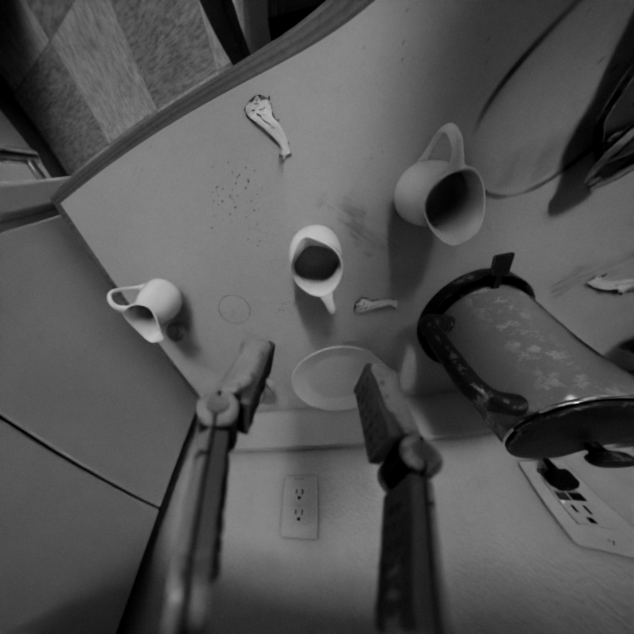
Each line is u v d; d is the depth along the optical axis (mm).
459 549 295
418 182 194
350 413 517
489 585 258
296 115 210
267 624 305
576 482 279
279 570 357
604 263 254
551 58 166
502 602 245
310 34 168
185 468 576
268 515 432
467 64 169
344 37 167
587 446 180
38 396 291
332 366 449
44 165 882
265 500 456
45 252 318
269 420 579
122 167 259
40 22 680
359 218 275
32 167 329
